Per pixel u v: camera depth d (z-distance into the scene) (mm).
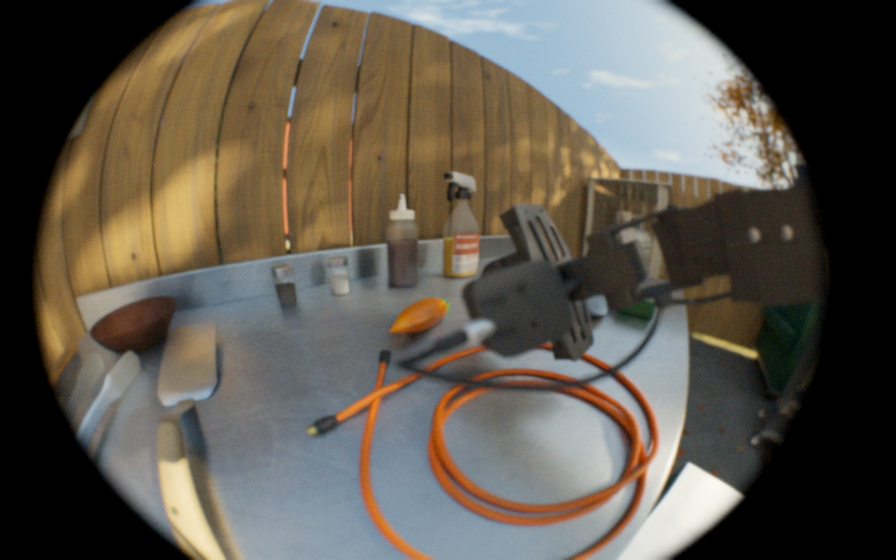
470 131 653
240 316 326
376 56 401
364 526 72
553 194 1040
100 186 139
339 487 98
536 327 112
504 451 131
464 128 636
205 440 102
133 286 237
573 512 68
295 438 133
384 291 466
